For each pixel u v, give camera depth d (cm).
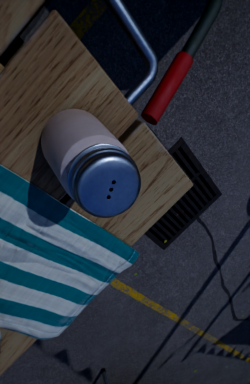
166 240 138.4
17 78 18.4
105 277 30.4
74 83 19.8
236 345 234.6
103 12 80.5
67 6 76.8
